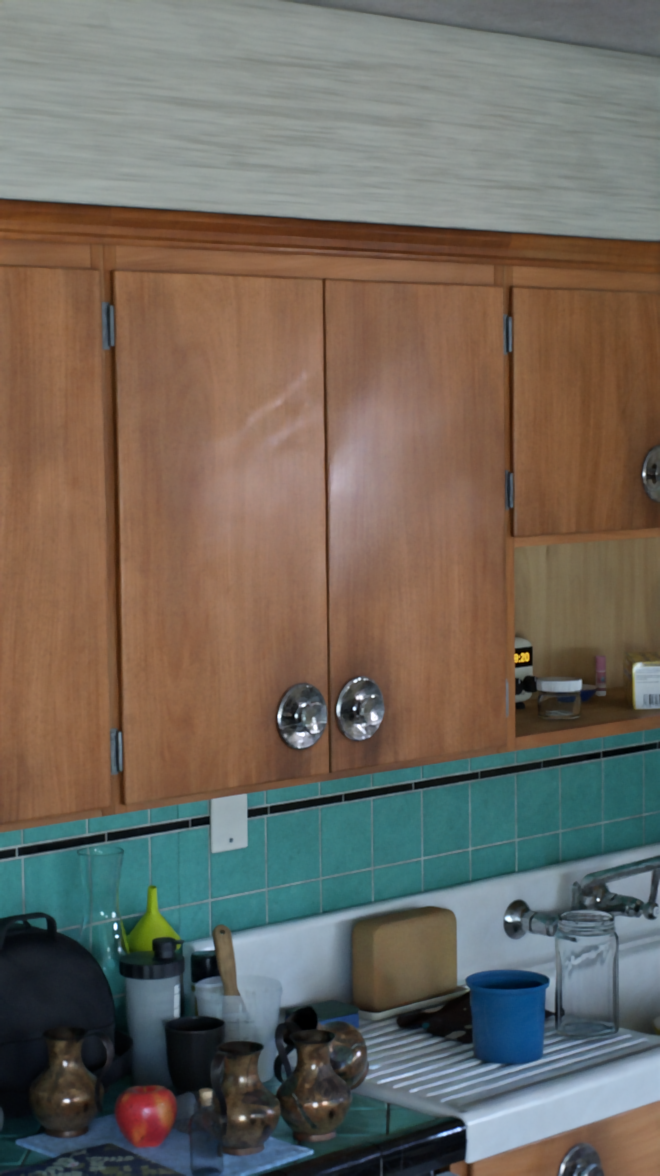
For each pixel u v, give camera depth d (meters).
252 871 3.465
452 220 3.249
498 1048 3.242
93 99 2.815
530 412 3.392
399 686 3.232
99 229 2.844
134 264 2.895
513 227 3.335
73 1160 2.826
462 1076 3.194
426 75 3.201
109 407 2.878
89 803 2.871
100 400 2.855
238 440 3.010
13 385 2.765
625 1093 3.186
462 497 3.302
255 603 3.043
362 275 3.163
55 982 3.020
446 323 3.264
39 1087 2.915
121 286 2.869
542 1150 3.102
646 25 3.260
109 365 2.875
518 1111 3.036
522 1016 3.236
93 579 2.860
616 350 3.518
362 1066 3.086
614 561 4.005
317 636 3.121
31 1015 3.003
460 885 3.751
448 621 3.294
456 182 3.251
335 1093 2.897
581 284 3.472
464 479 3.303
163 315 2.916
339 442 3.133
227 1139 2.830
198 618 2.978
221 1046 2.871
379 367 3.178
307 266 3.093
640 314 3.553
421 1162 2.915
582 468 3.476
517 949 3.831
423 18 3.179
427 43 3.200
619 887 4.004
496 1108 3.015
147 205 2.880
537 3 3.074
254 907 3.471
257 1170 2.793
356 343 3.146
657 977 3.968
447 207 3.241
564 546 3.914
